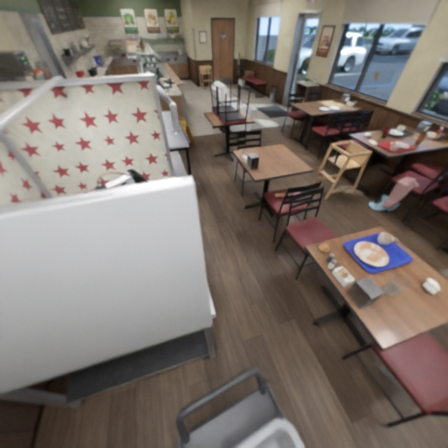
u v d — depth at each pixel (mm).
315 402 1509
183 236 562
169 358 1508
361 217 2923
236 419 859
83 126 1472
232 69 8630
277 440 801
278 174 2356
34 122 1376
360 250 1560
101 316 717
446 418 1448
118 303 692
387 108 3718
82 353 872
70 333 733
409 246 2547
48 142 1476
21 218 394
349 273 1377
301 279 2226
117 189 440
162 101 4368
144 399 1523
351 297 1294
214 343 1787
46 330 676
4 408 1177
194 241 589
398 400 1516
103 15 7989
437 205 2398
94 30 8187
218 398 1526
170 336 1035
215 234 2696
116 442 1368
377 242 1629
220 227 2787
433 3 2855
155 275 646
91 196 431
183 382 1594
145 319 829
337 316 1897
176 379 1608
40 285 529
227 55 8251
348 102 4247
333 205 3114
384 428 1413
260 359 1701
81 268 531
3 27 2950
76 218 428
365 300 1196
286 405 1498
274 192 2543
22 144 1439
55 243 455
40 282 522
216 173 3772
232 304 2031
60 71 4705
